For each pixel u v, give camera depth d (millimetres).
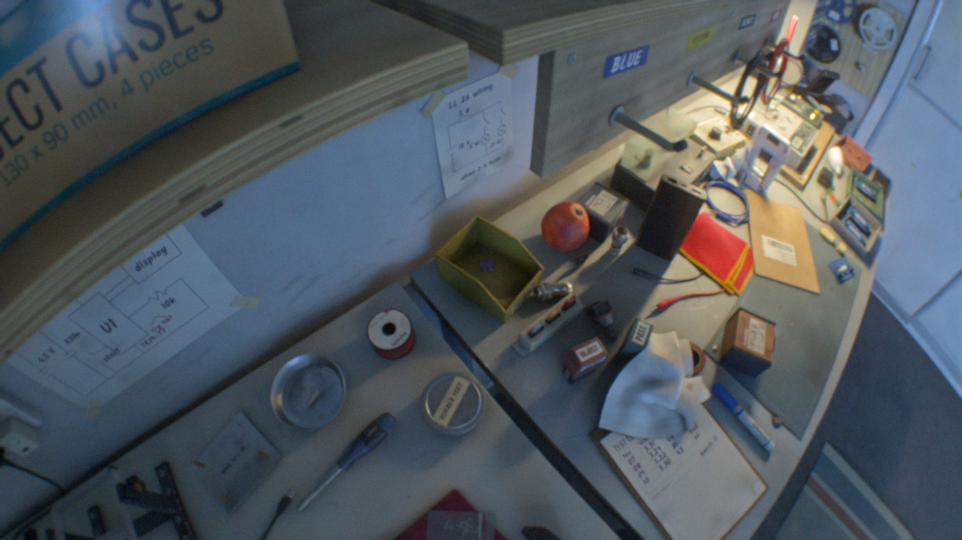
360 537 381
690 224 530
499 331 542
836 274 566
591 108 269
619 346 521
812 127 762
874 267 575
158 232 123
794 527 938
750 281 571
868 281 556
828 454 1075
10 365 234
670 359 476
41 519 304
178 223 128
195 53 121
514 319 553
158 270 338
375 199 493
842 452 1067
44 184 104
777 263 586
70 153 107
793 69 662
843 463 1036
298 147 146
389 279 617
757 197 680
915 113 970
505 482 422
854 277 562
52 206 113
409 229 573
